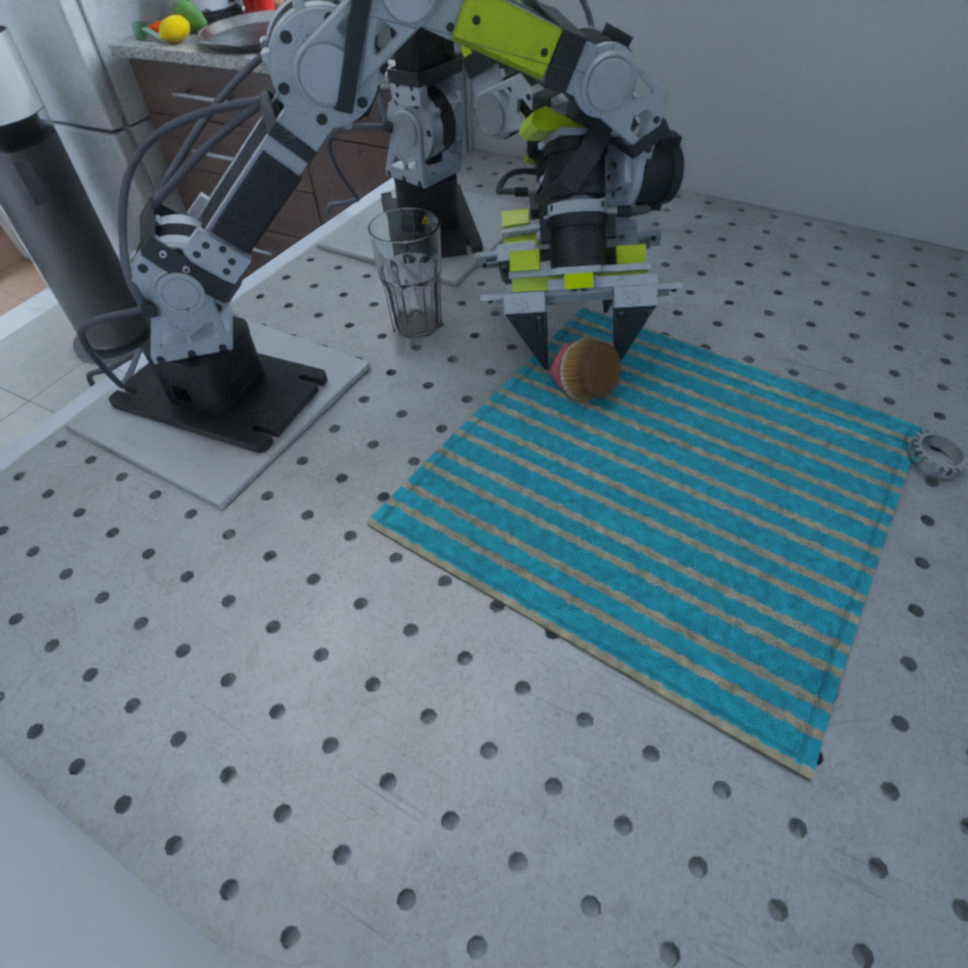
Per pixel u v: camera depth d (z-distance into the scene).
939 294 0.790
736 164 0.936
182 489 0.612
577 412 0.659
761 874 0.383
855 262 0.845
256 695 0.472
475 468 0.611
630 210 0.625
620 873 0.387
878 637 0.485
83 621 0.518
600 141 0.577
